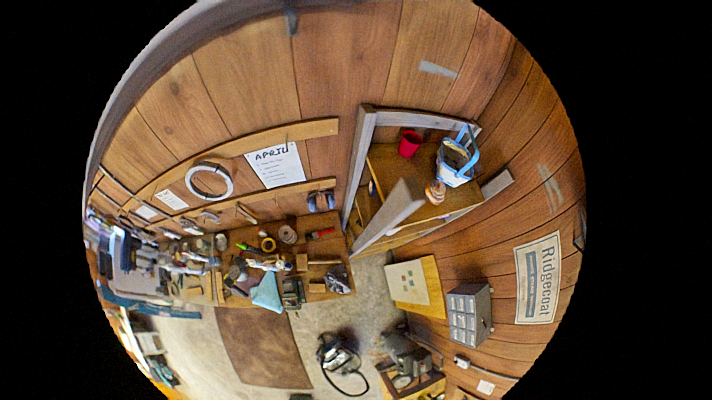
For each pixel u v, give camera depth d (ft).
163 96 0.485
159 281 2.696
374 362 4.532
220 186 2.044
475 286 1.958
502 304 1.249
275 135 1.468
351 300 5.774
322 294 3.207
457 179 1.537
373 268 6.297
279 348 4.737
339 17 0.479
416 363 2.437
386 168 1.834
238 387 3.159
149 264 2.328
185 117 0.852
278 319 5.318
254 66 0.755
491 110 1.164
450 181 1.658
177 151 1.134
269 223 3.814
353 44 0.740
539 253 0.691
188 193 1.880
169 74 0.346
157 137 0.795
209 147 1.339
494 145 1.392
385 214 1.407
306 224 3.828
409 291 4.601
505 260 1.406
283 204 3.130
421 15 0.332
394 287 5.544
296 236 3.608
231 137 1.354
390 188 1.726
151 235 2.543
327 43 0.714
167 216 2.101
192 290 2.874
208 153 1.340
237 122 1.215
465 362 1.469
